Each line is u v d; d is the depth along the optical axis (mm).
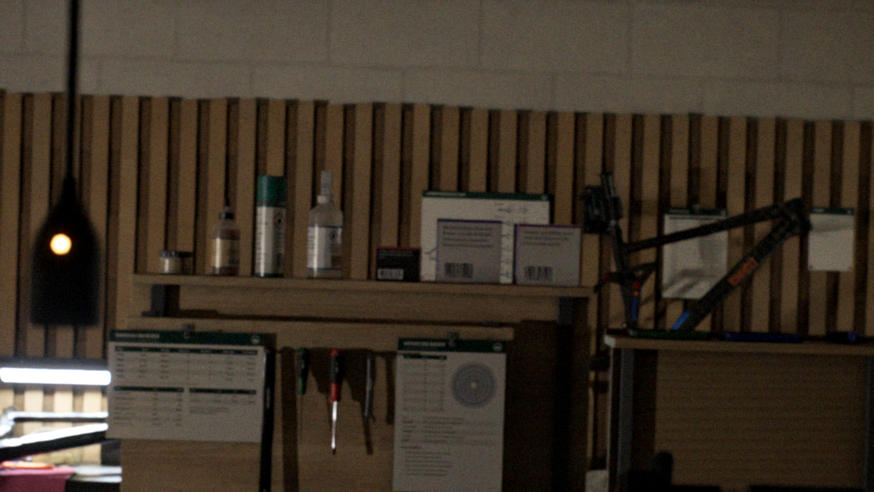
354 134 5741
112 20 5747
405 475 3361
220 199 5712
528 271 3490
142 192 5720
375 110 5742
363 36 5779
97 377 5642
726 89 5828
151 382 3340
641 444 3510
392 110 5730
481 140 5742
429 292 3478
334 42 5776
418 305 3477
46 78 5741
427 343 3360
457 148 5739
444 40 5790
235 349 3346
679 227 5758
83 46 5744
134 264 5718
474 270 3502
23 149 5704
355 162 5727
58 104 5703
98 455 5707
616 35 5811
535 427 3489
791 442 3522
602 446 5788
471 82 5795
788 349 3492
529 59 5801
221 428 3346
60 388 5699
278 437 3364
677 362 3511
